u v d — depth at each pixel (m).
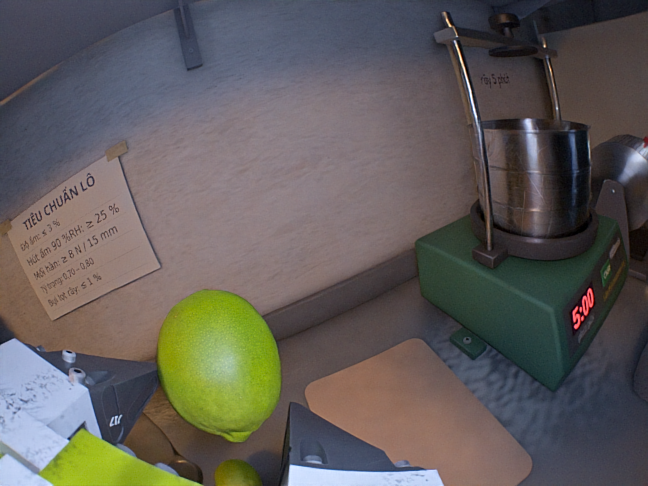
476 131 0.271
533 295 0.257
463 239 0.418
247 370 0.096
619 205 0.324
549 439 0.193
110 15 0.214
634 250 0.341
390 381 0.374
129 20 0.252
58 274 0.353
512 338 0.300
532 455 0.189
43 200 0.308
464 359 0.365
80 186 0.335
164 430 0.361
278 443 0.323
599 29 0.331
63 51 0.220
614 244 0.278
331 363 0.446
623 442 0.135
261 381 0.099
